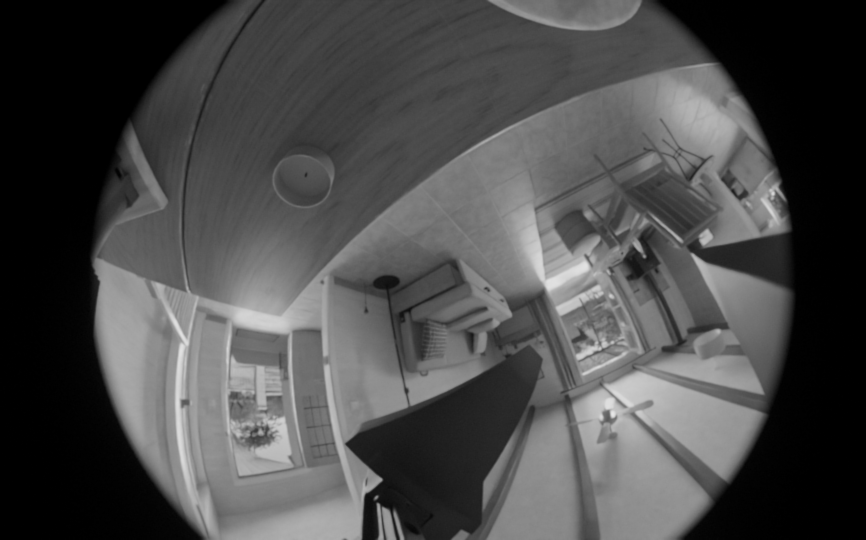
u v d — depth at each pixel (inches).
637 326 105.58
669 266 98.91
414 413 2.09
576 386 125.25
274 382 172.16
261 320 72.43
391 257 61.82
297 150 2.95
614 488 22.86
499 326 179.04
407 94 2.93
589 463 41.27
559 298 212.10
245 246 4.67
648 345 96.20
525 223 63.61
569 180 48.13
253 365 156.84
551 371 141.12
